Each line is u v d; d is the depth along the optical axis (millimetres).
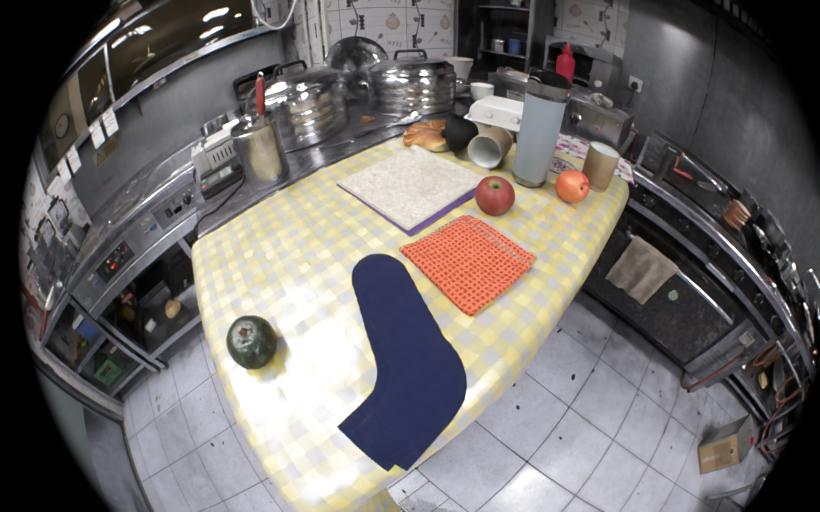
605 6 771
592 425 896
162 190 659
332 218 466
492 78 965
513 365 292
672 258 747
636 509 495
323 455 209
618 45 917
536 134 433
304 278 374
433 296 353
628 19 726
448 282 354
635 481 620
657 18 564
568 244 412
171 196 711
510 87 934
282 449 205
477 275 362
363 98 1051
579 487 693
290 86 549
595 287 1156
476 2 1073
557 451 842
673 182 702
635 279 885
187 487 520
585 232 430
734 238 510
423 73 726
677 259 727
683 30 476
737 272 490
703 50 453
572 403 991
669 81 802
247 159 483
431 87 765
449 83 795
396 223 446
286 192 535
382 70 730
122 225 541
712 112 660
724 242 497
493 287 347
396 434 227
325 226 451
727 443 363
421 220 448
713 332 635
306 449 211
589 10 873
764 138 369
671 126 970
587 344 1190
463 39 1239
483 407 274
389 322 322
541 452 852
